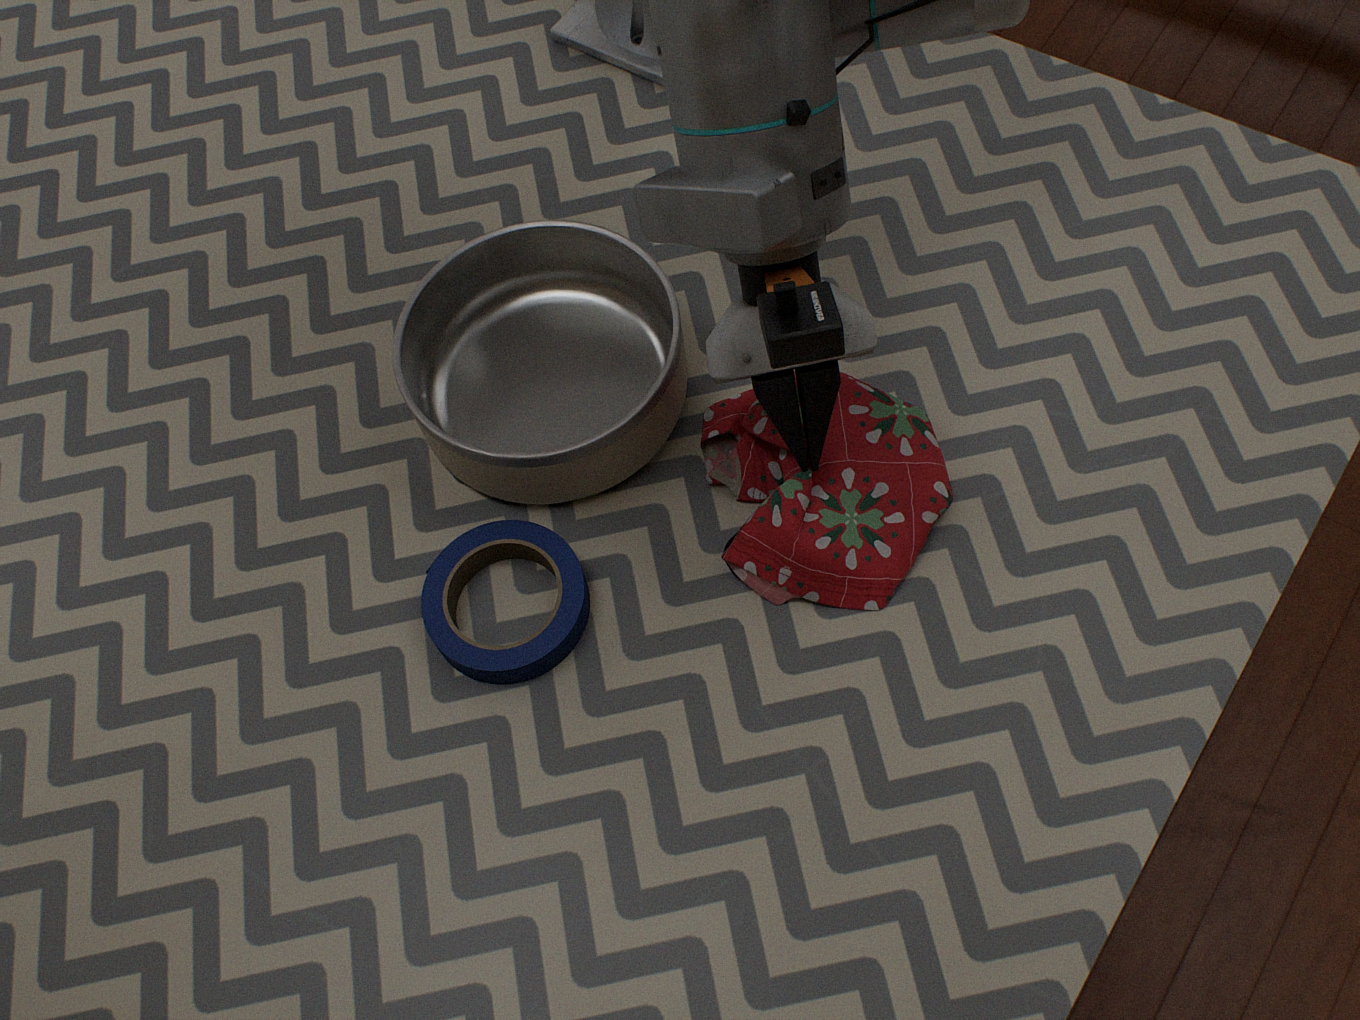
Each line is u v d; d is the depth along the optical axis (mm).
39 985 789
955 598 851
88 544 937
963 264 980
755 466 901
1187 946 1416
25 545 942
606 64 1119
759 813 796
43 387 1011
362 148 1100
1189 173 1000
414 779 828
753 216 696
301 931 789
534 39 1143
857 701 824
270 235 1063
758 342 795
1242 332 927
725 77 688
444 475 936
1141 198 993
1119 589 843
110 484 961
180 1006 775
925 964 745
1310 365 908
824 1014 738
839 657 839
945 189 1016
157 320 1032
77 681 885
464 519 916
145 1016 774
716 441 925
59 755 861
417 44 1155
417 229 1051
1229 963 1403
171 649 890
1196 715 799
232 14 1199
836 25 760
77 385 1008
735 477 901
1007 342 942
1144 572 847
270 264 1048
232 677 875
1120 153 1016
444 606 857
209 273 1050
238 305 1031
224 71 1163
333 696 861
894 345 951
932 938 752
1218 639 820
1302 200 977
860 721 818
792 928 762
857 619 851
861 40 772
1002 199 1006
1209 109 1979
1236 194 986
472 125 1100
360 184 1080
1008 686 819
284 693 866
